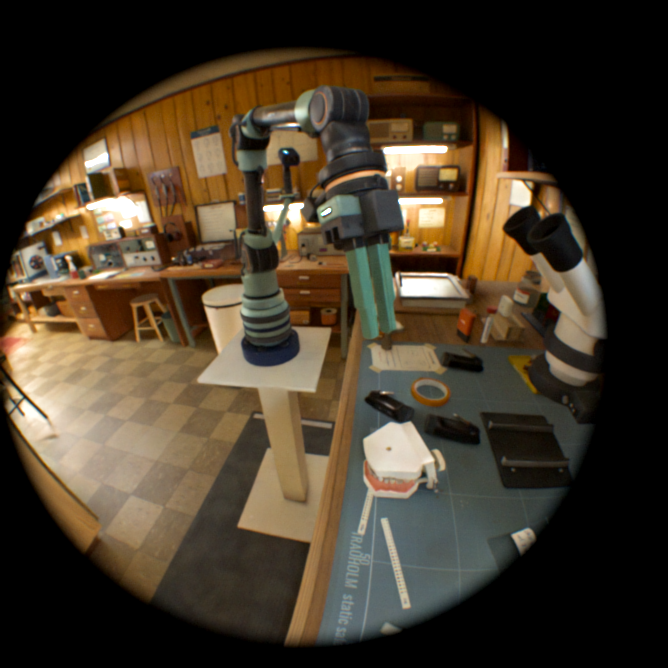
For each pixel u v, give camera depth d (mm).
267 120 353
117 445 1565
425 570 258
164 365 2339
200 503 1228
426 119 1682
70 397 2018
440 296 800
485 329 563
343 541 297
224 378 712
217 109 1948
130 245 2508
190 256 2131
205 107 1953
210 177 2278
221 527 1120
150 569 955
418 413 463
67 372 2366
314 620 229
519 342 625
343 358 2199
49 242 3142
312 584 262
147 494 1273
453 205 1950
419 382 519
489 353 597
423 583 246
